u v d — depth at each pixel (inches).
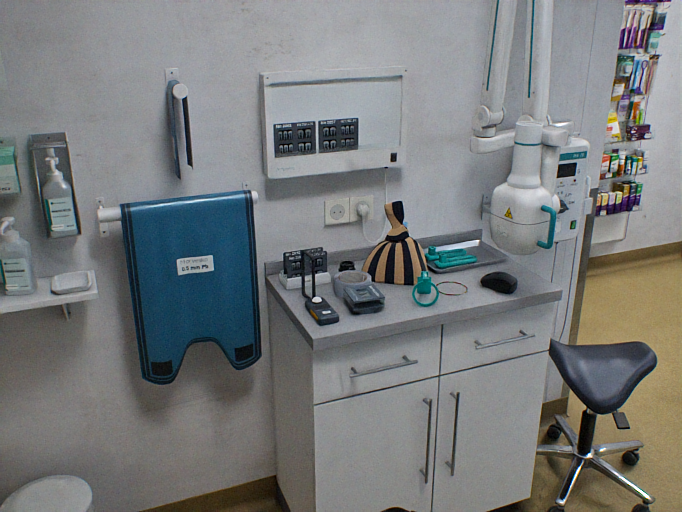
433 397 78.12
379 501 80.66
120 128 70.78
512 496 89.76
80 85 67.90
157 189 74.48
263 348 86.79
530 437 87.01
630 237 173.06
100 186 72.06
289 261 78.19
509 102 87.99
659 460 103.83
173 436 86.25
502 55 74.48
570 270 102.67
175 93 66.88
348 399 73.45
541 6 67.91
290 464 85.61
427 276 77.07
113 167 71.89
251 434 90.76
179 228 72.90
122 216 70.08
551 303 80.08
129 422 83.17
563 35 87.57
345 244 86.04
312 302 73.45
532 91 70.95
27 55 65.20
